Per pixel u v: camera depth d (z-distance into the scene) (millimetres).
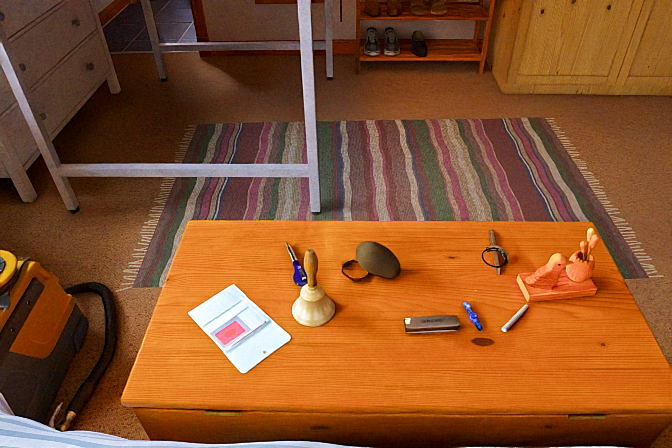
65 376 1394
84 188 2088
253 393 818
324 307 923
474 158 2195
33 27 2003
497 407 791
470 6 2799
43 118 2043
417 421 821
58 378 1346
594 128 2387
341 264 1042
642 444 863
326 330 914
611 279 993
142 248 1796
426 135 2350
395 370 847
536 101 2606
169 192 2053
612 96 2643
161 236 1840
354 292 983
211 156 2248
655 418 802
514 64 2538
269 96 2699
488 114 2505
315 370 850
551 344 879
